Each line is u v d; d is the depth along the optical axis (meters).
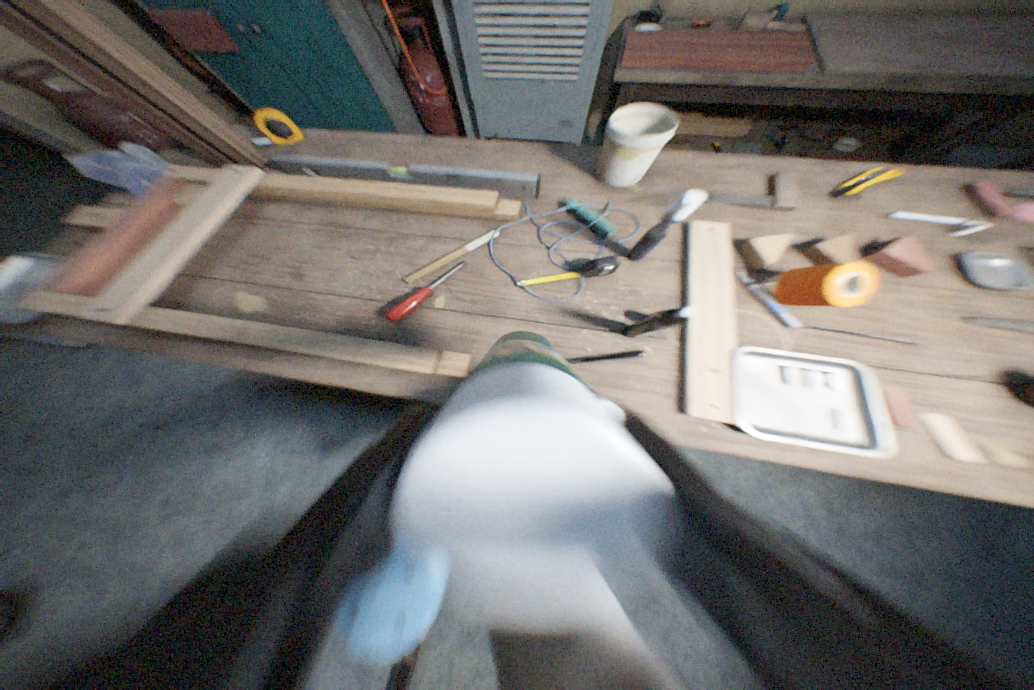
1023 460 0.300
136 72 0.383
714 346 0.355
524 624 0.100
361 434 1.012
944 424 0.316
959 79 0.880
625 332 0.370
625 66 1.000
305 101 1.427
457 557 0.052
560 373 0.086
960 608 0.751
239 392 1.100
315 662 0.765
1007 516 0.828
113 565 0.880
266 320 0.418
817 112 1.436
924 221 0.438
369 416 1.037
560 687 0.081
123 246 0.459
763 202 0.460
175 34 1.141
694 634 0.754
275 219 0.508
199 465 0.993
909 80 0.891
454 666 0.749
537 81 1.100
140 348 0.408
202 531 0.907
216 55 1.252
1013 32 0.950
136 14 1.401
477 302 0.414
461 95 1.279
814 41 0.991
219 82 1.532
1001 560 0.788
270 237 0.489
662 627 0.762
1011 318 0.366
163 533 0.910
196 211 0.444
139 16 1.411
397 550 0.185
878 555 0.805
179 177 0.505
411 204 0.474
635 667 0.082
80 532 0.922
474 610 0.795
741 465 0.915
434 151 0.569
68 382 1.152
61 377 1.163
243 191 0.473
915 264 0.375
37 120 1.217
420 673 0.747
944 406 0.326
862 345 0.360
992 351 0.350
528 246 0.457
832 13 1.073
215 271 0.463
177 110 0.440
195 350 0.402
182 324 0.373
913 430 0.317
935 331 0.364
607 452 0.050
